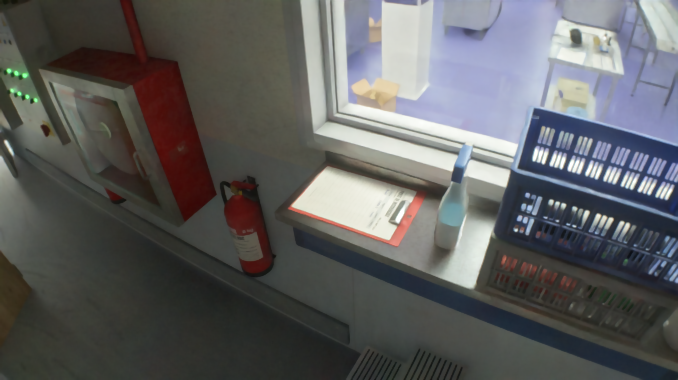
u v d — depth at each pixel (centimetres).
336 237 101.9
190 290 245.6
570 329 77.0
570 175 85.0
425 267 92.3
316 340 214.8
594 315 76.3
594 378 121.7
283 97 123.2
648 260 59.6
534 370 136.7
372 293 162.4
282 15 104.7
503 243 74.6
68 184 318.8
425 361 156.6
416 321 157.8
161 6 127.5
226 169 165.5
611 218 65.4
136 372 201.8
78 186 302.8
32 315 231.0
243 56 121.6
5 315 219.2
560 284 78.0
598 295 69.6
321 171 123.1
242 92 131.9
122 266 263.4
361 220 105.3
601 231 62.0
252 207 155.5
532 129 82.3
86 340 217.4
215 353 210.8
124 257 270.0
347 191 114.8
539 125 82.5
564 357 124.0
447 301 134.3
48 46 185.8
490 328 135.9
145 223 257.4
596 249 67.6
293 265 183.6
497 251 77.1
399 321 164.5
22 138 339.6
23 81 192.4
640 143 71.9
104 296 243.4
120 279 254.3
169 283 250.5
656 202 76.4
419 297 147.1
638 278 61.9
